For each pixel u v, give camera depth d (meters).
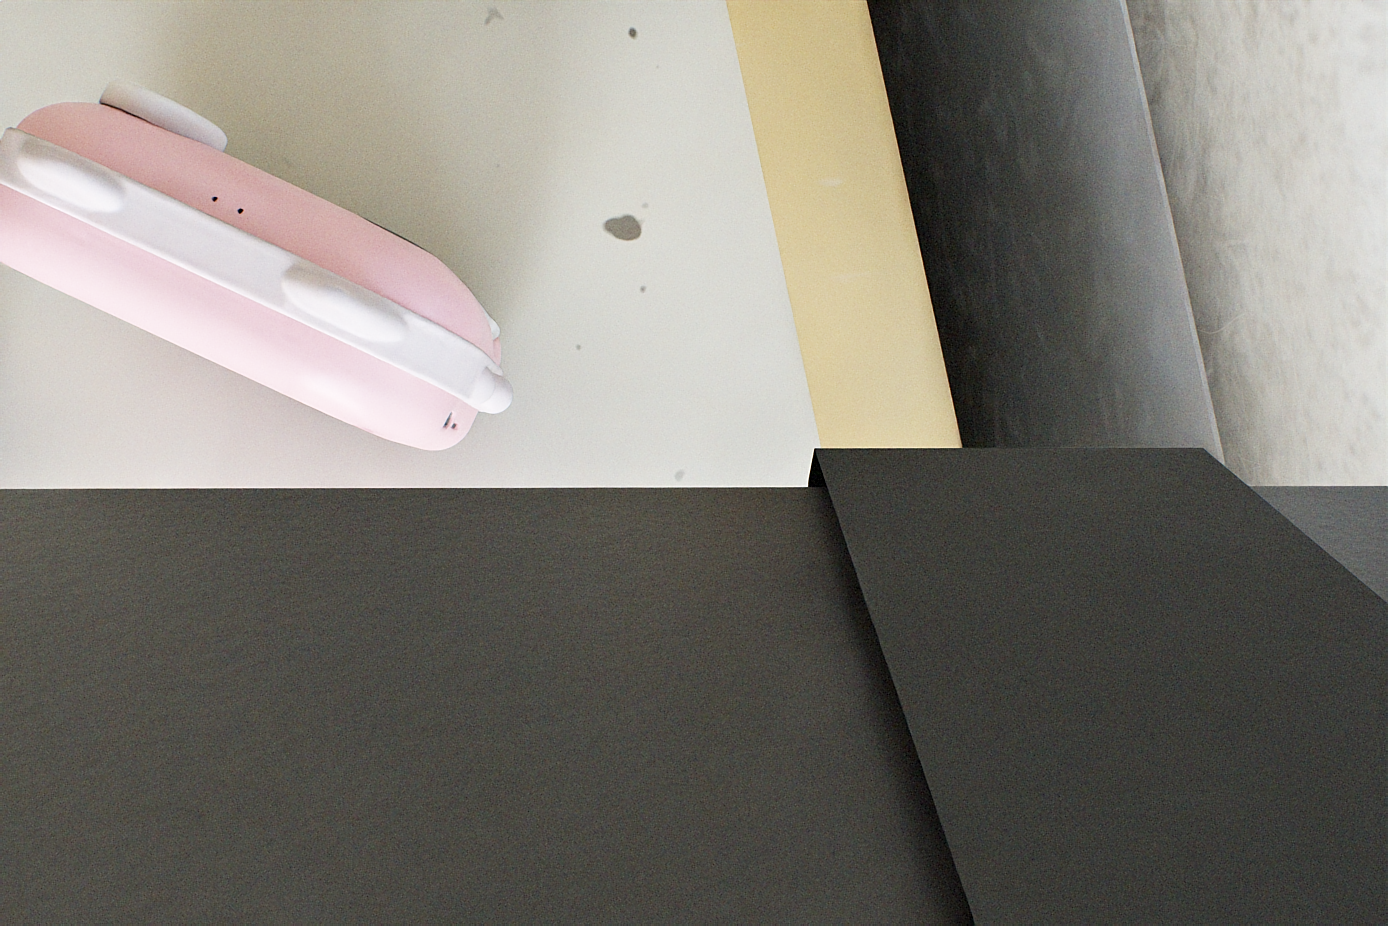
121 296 0.273
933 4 0.640
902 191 0.373
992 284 0.640
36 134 0.276
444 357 0.284
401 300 0.277
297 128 0.365
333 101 0.366
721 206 0.370
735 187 0.370
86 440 0.362
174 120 0.284
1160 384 0.470
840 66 0.371
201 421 0.363
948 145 0.664
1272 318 0.378
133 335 0.363
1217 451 0.436
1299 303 0.362
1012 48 0.546
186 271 0.272
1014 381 0.638
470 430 0.366
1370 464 0.345
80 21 0.364
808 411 0.369
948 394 0.375
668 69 0.370
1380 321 0.331
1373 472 0.344
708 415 0.368
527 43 0.368
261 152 0.365
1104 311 0.507
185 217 0.269
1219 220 0.397
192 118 0.286
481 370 0.306
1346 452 0.354
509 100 0.368
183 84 0.364
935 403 0.371
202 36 0.365
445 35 0.367
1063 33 0.490
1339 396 0.352
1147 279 0.462
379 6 0.367
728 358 0.369
